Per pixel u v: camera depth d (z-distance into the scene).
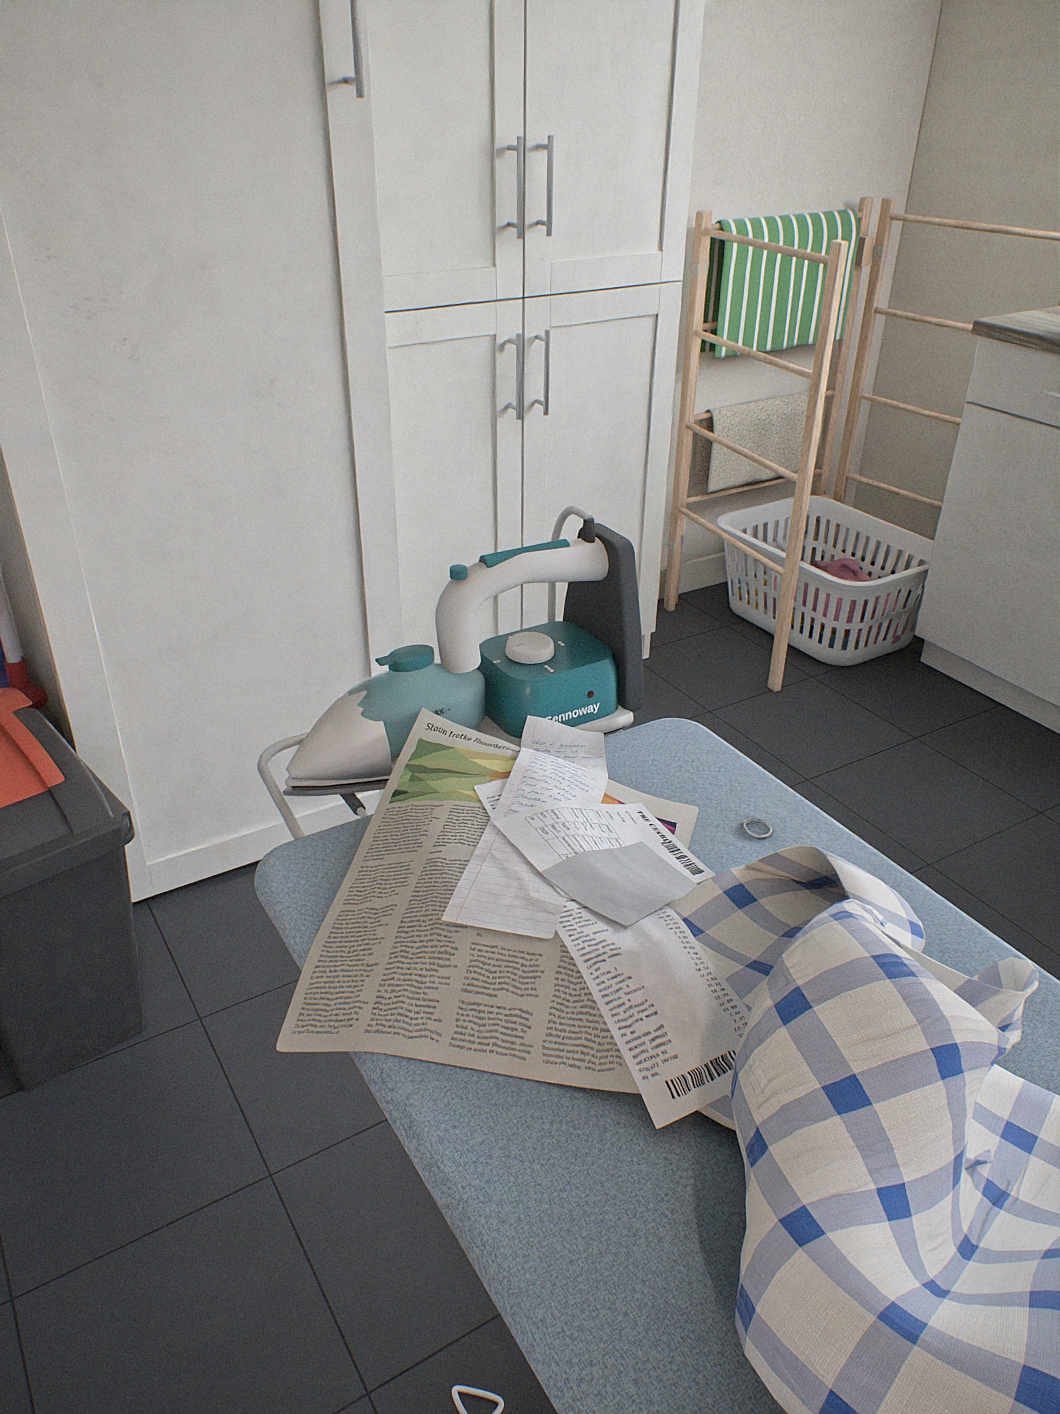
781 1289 0.404
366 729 0.793
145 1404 1.321
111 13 1.445
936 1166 0.445
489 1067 0.574
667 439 2.618
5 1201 1.547
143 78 1.494
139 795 1.979
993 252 2.904
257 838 2.149
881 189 3.022
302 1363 1.361
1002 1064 0.583
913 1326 0.391
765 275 2.840
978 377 2.508
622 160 2.241
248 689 1.998
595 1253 0.489
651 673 2.873
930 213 3.035
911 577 2.795
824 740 2.599
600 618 0.886
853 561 3.085
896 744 2.588
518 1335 0.467
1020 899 2.117
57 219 1.514
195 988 1.895
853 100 2.842
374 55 1.907
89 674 1.819
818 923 0.519
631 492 2.644
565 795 0.732
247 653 1.964
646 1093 0.546
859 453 3.454
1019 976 0.532
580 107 2.144
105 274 1.574
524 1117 0.550
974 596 2.673
